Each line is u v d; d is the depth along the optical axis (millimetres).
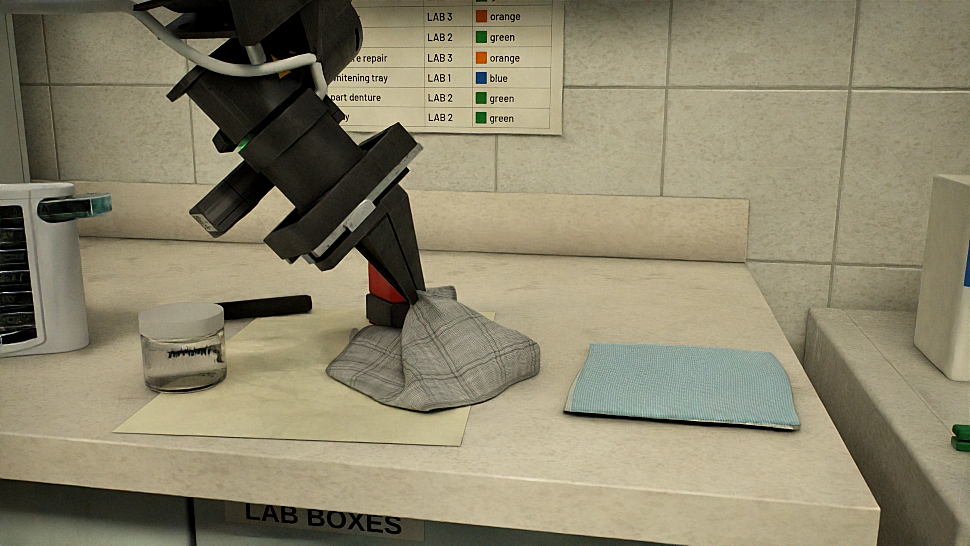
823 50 956
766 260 1019
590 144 1026
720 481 457
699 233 1009
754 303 825
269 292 860
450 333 589
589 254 1039
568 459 483
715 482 456
